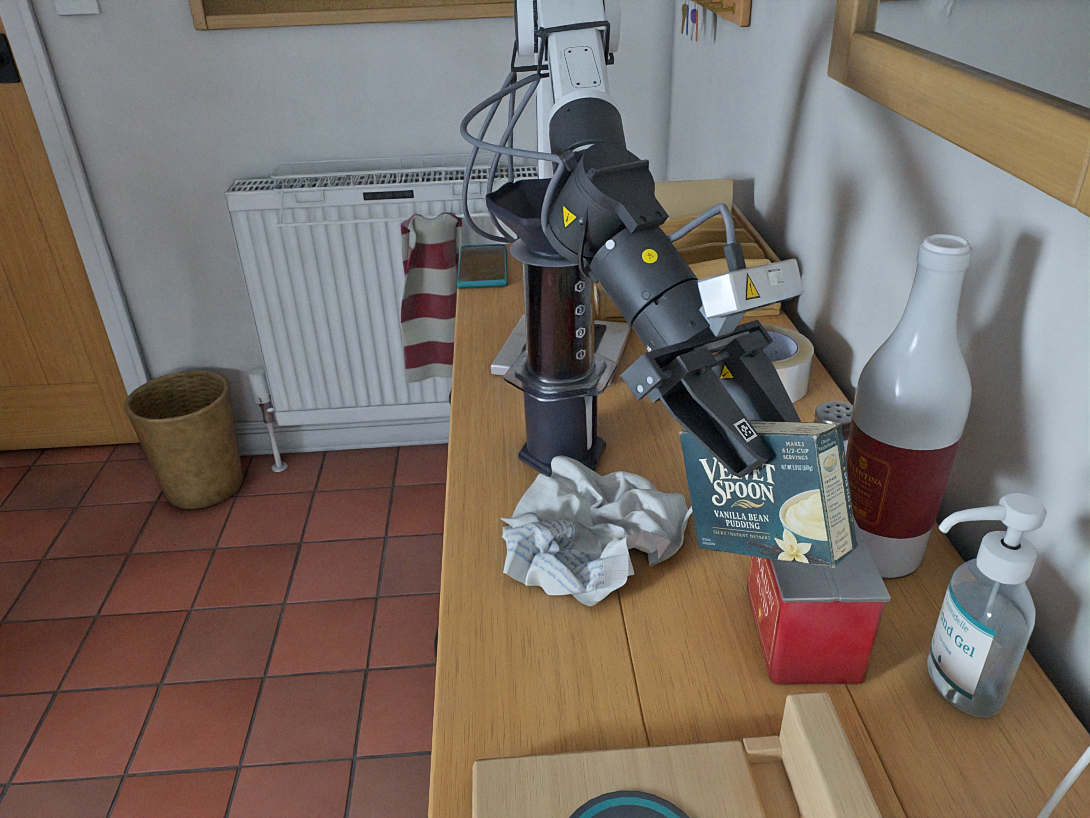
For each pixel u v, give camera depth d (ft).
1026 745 1.868
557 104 2.139
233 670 5.496
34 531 6.780
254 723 5.138
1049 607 2.119
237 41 5.890
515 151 2.033
